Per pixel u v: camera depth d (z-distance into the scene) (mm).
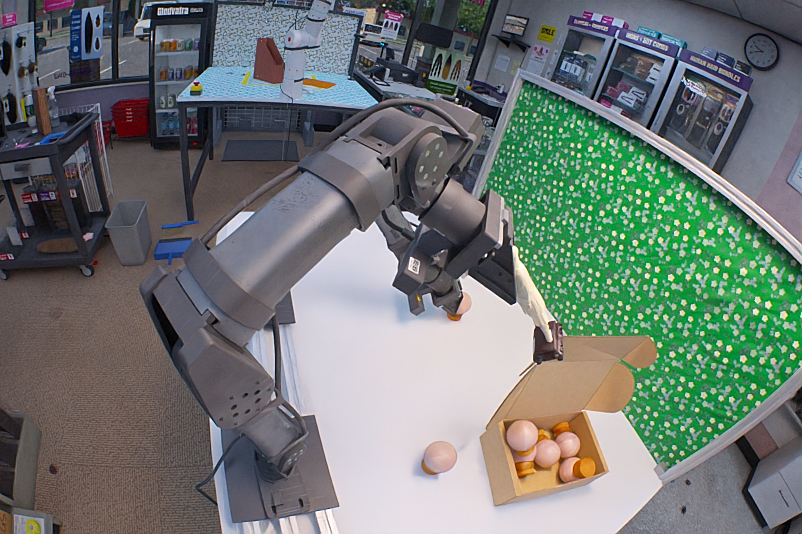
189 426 1119
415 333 876
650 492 585
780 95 1207
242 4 2104
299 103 1886
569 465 589
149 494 834
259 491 449
